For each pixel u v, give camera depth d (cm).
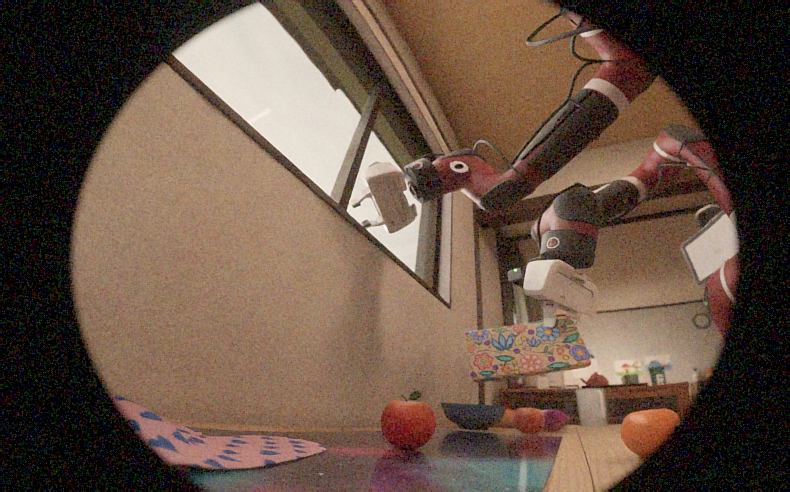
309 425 41.2
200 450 12.8
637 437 20.4
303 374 42.6
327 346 48.3
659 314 410.1
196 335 30.3
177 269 29.9
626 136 162.2
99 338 21.6
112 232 24.4
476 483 16.0
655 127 151.8
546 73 135.7
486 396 129.8
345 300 54.9
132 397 22.7
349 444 27.8
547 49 124.0
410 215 68.0
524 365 44.5
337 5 82.6
